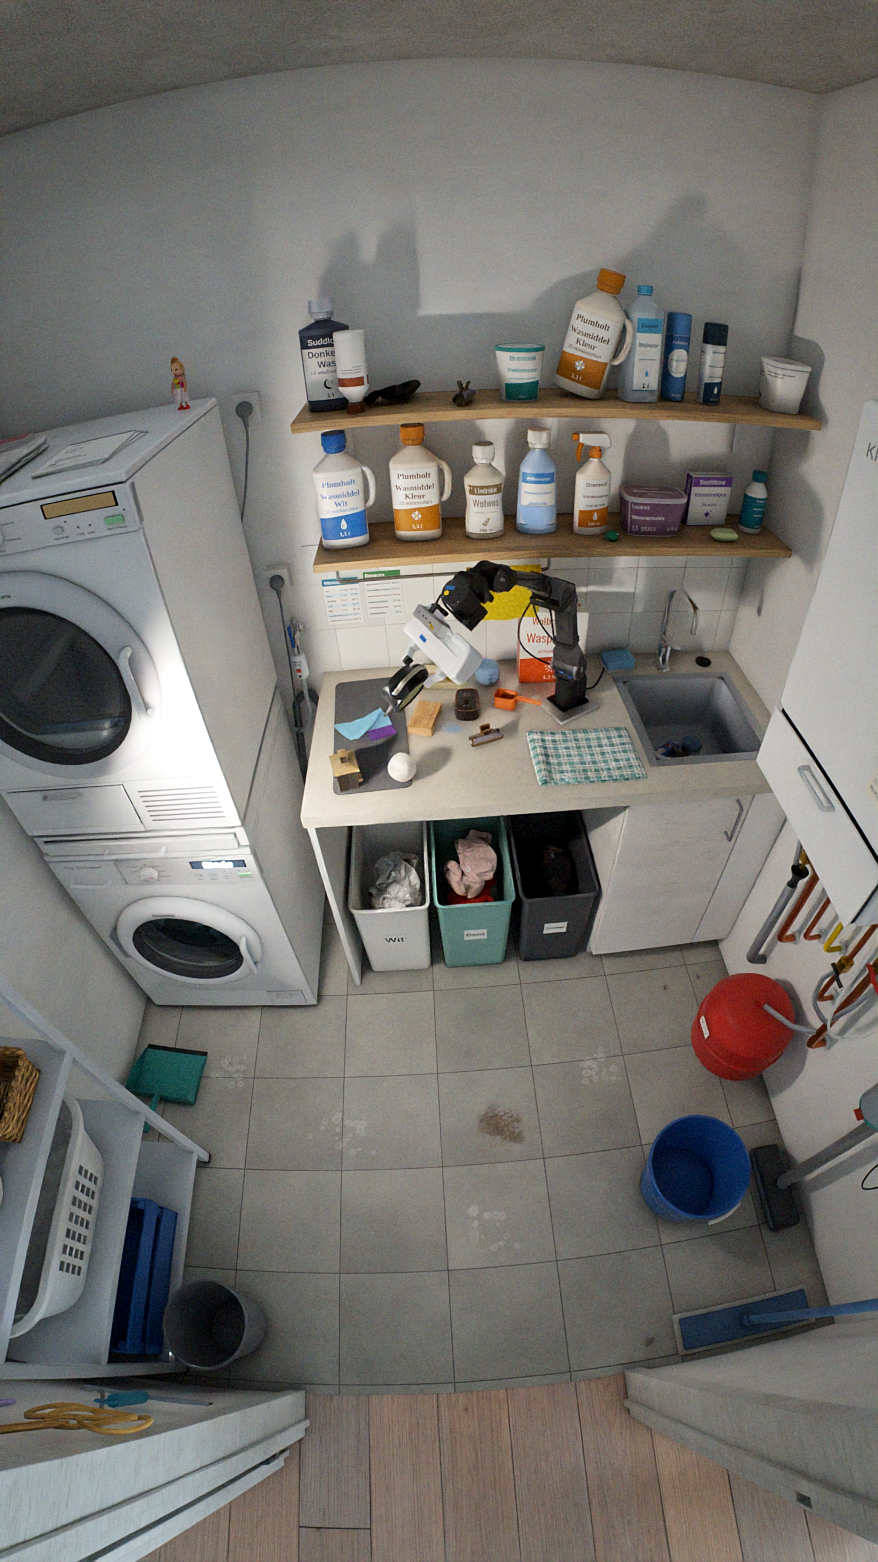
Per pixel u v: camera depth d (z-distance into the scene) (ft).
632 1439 3.601
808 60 2.497
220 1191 5.297
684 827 5.478
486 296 4.185
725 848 5.732
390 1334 4.360
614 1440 3.611
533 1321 4.400
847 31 2.029
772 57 2.559
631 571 5.841
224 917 5.421
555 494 4.893
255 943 5.696
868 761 2.793
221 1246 4.903
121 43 2.136
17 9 1.565
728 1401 2.173
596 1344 4.209
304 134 3.299
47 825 4.653
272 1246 4.927
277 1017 6.734
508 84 3.129
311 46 2.634
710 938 6.854
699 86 3.084
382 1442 3.693
